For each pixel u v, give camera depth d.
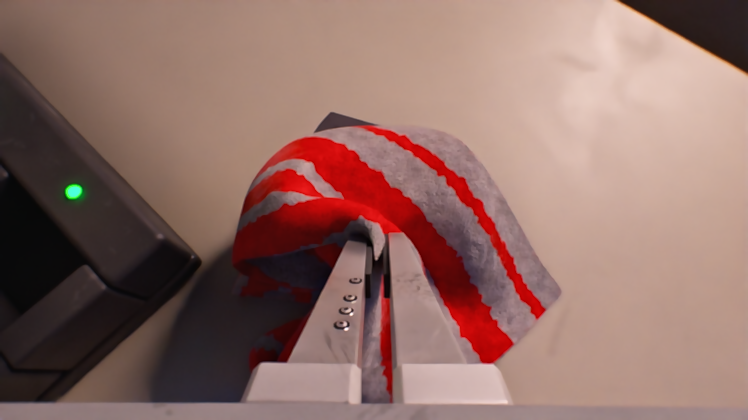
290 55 0.283
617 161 0.251
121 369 0.214
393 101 0.269
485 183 0.201
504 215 0.208
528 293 0.219
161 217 0.233
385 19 0.293
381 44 0.285
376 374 0.192
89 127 0.265
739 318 0.218
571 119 0.262
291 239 0.160
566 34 0.286
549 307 0.222
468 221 0.195
